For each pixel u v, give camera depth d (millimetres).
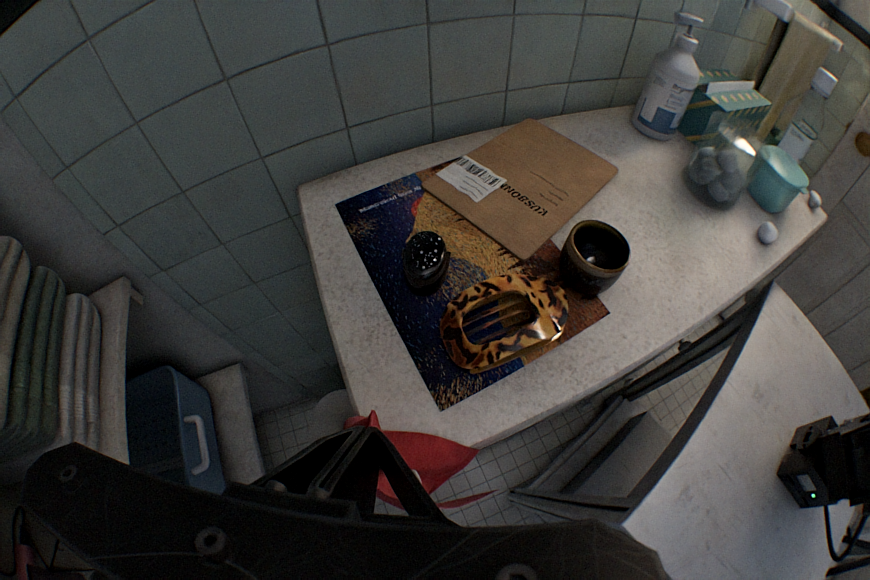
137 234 368
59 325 273
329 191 392
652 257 326
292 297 622
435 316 304
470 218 353
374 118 393
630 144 424
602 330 290
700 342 581
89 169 266
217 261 474
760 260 319
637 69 446
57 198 267
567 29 359
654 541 261
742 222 349
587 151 407
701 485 282
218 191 383
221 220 420
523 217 351
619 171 394
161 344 575
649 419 774
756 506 253
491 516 896
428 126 432
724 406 323
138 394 600
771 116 556
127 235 362
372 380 279
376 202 377
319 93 338
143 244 384
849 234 533
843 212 531
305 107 346
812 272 704
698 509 269
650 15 357
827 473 192
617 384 1070
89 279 379
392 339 296
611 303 303
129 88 231
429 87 383
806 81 461
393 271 330
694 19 272
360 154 430
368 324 304
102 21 164
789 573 190
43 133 201
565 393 265
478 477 959
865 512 109
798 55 369
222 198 394
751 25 386
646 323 290
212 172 358
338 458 83
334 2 259
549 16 338
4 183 202
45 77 163
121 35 186
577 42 382
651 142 428
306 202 385
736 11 356
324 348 836
